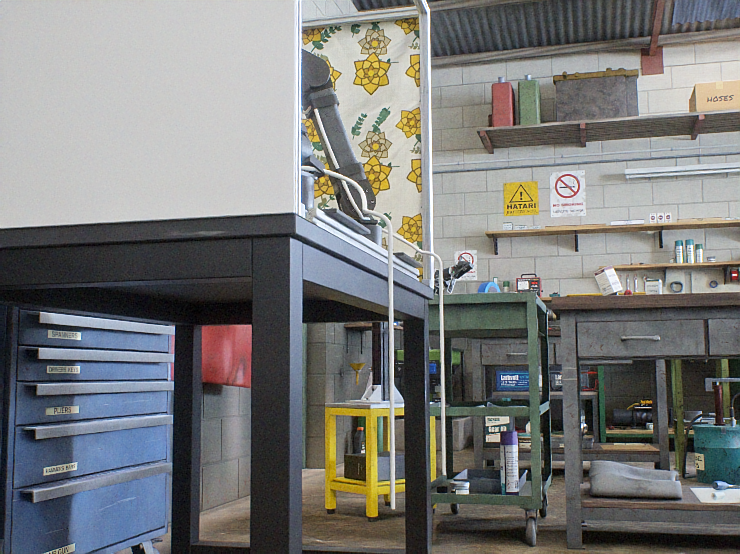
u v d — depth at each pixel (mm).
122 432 2251
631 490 2988
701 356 2922
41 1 1114
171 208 1036
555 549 2943
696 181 7255
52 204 1077
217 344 3727
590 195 7465
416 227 1929
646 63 7453
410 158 1950
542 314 3683
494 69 7801
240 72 1034
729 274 7037
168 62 1059
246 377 4019
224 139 1030
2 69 1117
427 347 1864
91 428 2054
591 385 7290
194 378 1965
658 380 4873
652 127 7058
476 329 3122
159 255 1051
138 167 1053
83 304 1539
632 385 7207
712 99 6735
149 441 2384
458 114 7840
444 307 3156
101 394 2162
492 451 5075
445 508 3867
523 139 7400
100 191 1062
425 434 1817
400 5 7032
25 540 1855
